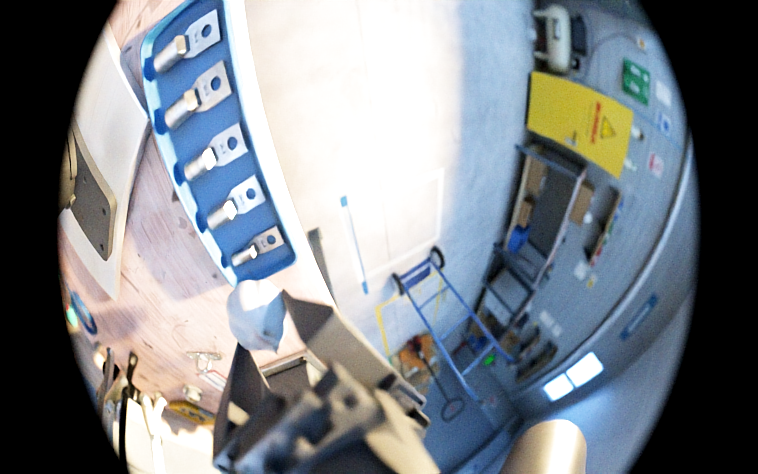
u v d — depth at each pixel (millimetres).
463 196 1605
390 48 793
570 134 1072
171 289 106
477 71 1060
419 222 1487
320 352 68
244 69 82
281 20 517
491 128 1385
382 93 903
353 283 1466
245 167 109
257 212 127
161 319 106
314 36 624
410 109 1015
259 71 591
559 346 1928
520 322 2576
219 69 68
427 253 1732
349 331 75
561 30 714
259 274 144
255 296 101
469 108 1189
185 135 74
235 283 133
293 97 725
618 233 908
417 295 2019
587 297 1422
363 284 1521
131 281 70
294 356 228
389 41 771
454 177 1440
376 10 658
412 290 1917
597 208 1173
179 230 97
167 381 132
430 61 909
